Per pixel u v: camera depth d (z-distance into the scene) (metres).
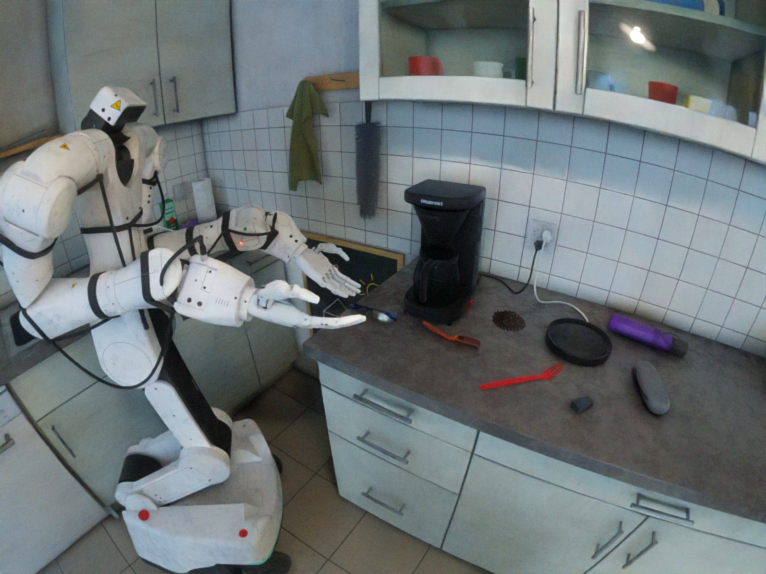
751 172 0.581
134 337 0.663
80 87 0.867
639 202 0.812
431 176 1.145
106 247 0.602
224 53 1.303
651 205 0.795
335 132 1.264
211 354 1.502
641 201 0.808
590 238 0.941
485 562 0.982
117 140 0.529
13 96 0.839
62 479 0.931
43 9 0.777
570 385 0.718
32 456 0.825
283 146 1.431
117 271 0.521
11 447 0.755
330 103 1.216
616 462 0.532
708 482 0.447
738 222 0.653
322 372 0.954
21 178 0.330
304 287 1.741
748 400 0.590
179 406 0.819
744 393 0.611
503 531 0.850
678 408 0.616
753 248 0.647
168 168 1.597
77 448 0.994
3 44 0.712
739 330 0.744
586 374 0.743
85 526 1.018
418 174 1.167
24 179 0.332
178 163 1.636
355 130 1.216
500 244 1.117
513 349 0.836
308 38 1.134
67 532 0.942
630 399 0.661
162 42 1.052
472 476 0.812
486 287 1.103
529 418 0.649
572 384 0.720
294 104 1.190
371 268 1.462
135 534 0.913
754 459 0.453
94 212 0.545
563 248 1.003
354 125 1.208
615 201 0.853
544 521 0.745
